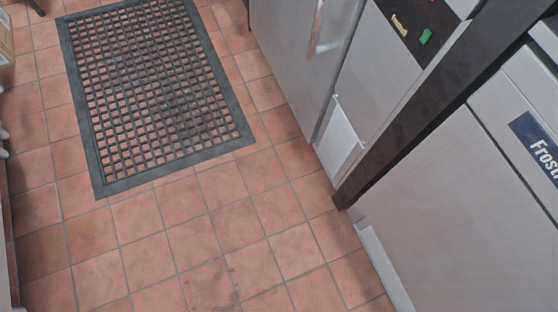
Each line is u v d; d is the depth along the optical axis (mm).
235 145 1224
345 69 775
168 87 1320
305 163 1215
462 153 495
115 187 1138
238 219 1120
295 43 979
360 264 1081
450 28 452
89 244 1066
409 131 601
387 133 673
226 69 1368
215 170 1187
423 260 713
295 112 1216
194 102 1297
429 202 618
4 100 1262
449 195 557
